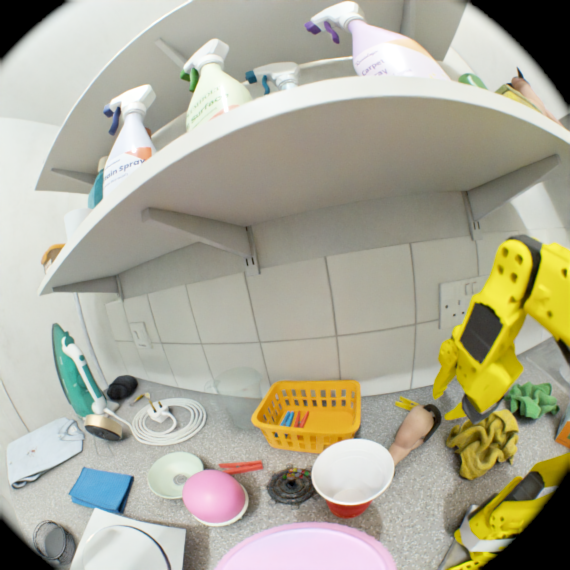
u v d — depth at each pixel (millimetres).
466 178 152
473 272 237
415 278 282
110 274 464
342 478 161
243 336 406
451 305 256
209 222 243
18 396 280
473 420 70
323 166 146
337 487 160
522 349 190
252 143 99
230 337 417
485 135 55
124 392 460
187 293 435
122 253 283
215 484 145
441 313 265
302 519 130
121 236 199
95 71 272
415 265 278
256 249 368
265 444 285
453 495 73
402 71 73
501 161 79
